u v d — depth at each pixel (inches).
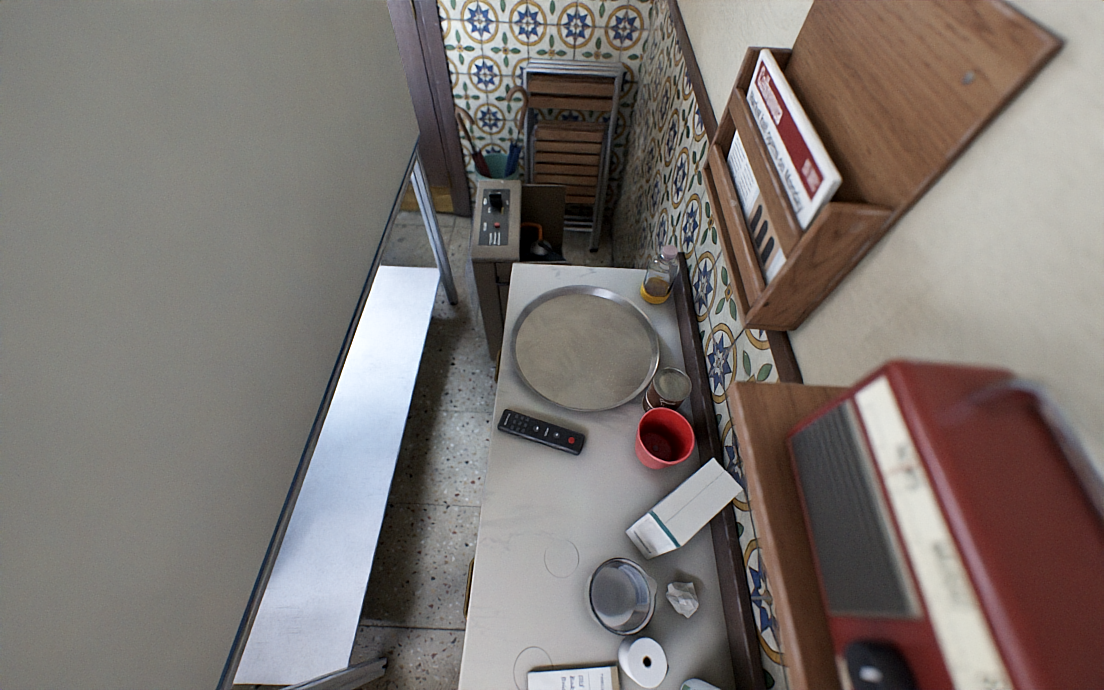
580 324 38.92
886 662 8.73
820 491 12.05
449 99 75.17
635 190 69.78
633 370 36.34
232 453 23.97
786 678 21.14
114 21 16.79
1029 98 11.39
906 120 14.88
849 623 10.53
